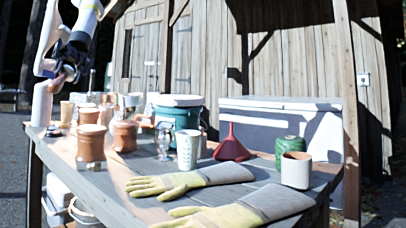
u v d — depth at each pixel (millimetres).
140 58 4810
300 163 549
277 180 611
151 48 4640
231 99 2443
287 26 2956
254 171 684
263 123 2152
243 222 390
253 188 568
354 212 1209
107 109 1182
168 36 2736
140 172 658
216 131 3268
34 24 6605
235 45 3400
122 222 443
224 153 791
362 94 2228
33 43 6467
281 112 2068
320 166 690
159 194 523
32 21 6620
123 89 4982
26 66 6235
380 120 2047
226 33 3531
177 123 903
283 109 2083
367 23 2339
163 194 502
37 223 942
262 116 2176
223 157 779
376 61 2202
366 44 2302
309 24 2759
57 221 1210
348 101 1418
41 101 1084
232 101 2422
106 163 704
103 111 1175
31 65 6307
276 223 406
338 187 1604
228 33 3527
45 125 1070
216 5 3797
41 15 6778
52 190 1337
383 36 3414
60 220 1196
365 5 2389
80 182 589
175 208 445
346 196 1266
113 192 520
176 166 723
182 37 4141
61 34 809
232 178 595
